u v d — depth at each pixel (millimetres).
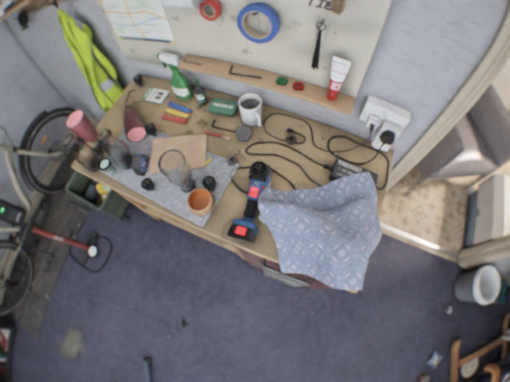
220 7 566
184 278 1616
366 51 553
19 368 1329
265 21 593
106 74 1095
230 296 1566
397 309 1471
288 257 759
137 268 1647
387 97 689
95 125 2056
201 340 1475
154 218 1766
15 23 858
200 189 814
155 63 930
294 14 541
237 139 925
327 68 662
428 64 518
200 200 837
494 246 1169
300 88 724
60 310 1545
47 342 1449
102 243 1717
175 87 936
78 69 1236
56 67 1293
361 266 603
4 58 1017
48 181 1896
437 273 1526
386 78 630
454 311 1418
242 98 883
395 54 547
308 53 641
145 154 919
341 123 895
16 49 1083
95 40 933
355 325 1460
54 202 1852
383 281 1542
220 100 963
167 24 708
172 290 1591
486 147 1334
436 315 1427
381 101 706
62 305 1558
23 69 1241
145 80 1069
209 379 1384
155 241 1708
